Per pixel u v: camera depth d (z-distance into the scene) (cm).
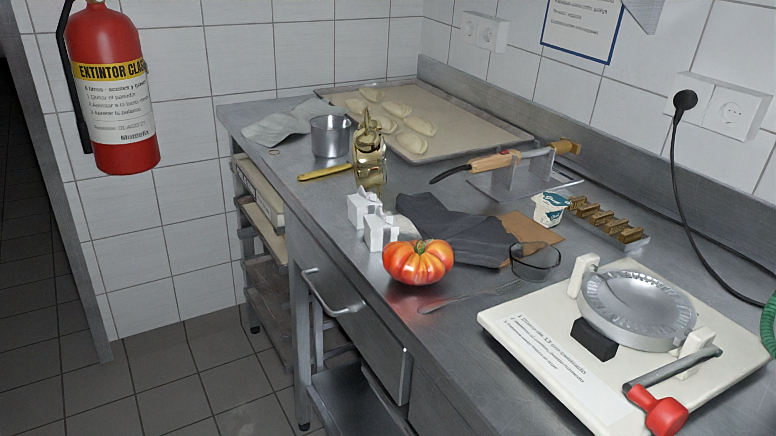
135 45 127.0
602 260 95.9
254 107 156.0
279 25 156.8
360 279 88.4
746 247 101.7
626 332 67.1
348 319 97.5
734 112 98.2
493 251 93.3
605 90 123.7
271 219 133.7
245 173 147.1
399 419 137.2
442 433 74.6
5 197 274.2
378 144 105.1
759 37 94.0
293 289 134.5
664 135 113.5
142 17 137.8
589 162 129.8
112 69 124.0
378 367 89.9
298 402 156.1
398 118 153.9
